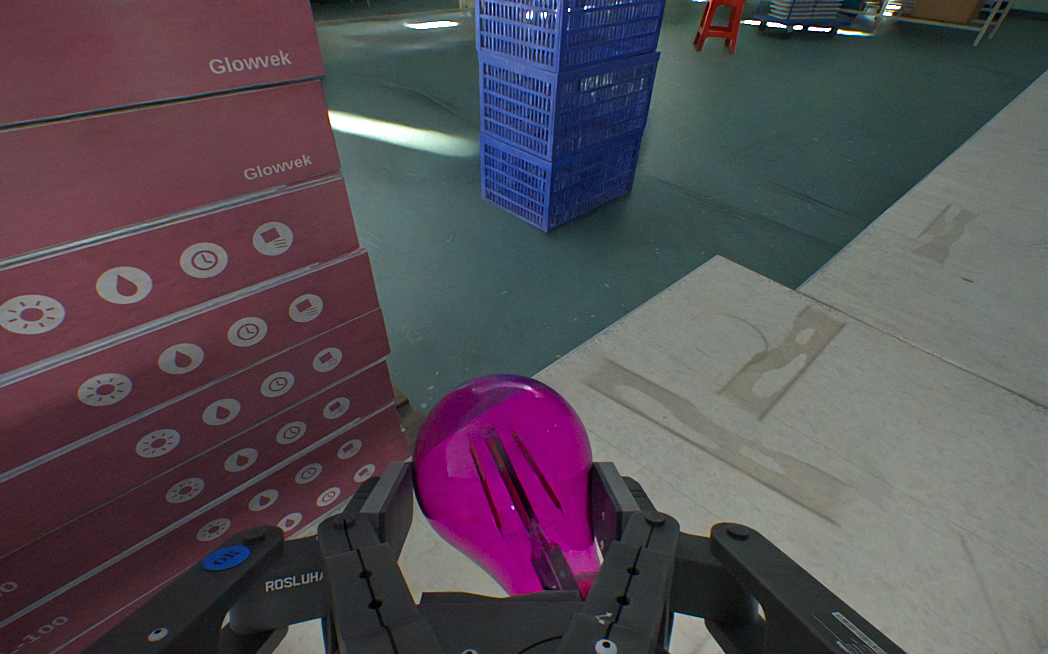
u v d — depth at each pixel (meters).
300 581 0.107
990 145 0.846
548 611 0.087
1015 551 0.294
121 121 0.338
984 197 0.681
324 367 0.572
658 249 1.916
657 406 0.371
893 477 0.330
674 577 0.112
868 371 0.408
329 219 0.477
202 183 0.391
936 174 0.738
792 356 0.419
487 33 1.710
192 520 0.554
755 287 0.495
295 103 0.407
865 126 3.171
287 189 0.437
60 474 0.426
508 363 1.408
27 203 0.327
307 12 0.371
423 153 2.572
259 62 0.367
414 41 4.656
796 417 0.367
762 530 0.298
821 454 0.343
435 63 4.039
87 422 0.419
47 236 0.343
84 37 0.298
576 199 2.210
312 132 0.429
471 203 2.158
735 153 2.727
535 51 1.726
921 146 2.919
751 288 0.494
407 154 2.554
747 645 0.104
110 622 0.553
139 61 0.321
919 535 0.300
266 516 0.632
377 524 0.123
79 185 0.340
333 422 0.632
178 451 0.495
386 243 1.880
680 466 0.331
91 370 0.400
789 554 0.288
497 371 1.382
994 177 0.737
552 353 1.446
